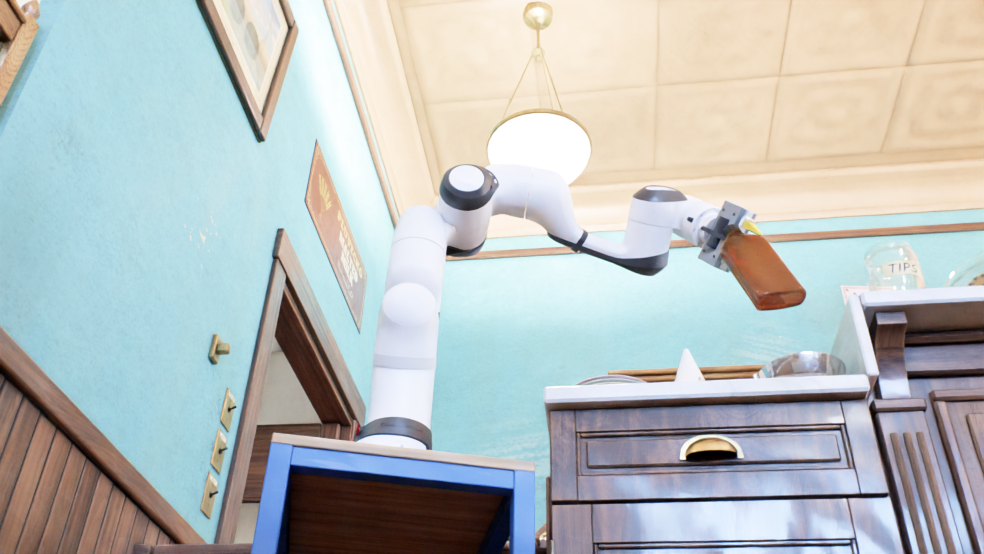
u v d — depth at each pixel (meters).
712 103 4.825
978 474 1.464
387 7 4.420
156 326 2.346
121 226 2.197
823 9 4.350
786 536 1.360
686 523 1.391
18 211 1.806
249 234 3.013
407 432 1.534
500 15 4.443
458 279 5.325
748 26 4.438
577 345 4.953
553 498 1.443
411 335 1.603
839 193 5.235
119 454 2.092
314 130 3.788
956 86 4.681
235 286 2.873
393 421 1.542
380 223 4.880
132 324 2.225
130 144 2.261
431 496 1.426
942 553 1.383
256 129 3.085
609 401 1.512
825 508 1.377
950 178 5.147
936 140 4.986
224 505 2.682
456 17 4.461
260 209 3.125
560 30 4.498
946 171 5.123
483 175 1.826
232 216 2.878
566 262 5.293
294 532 1.562
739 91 4.763
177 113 2.529
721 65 4.629
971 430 1.504
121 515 2.124
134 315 2.237
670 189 1.927
